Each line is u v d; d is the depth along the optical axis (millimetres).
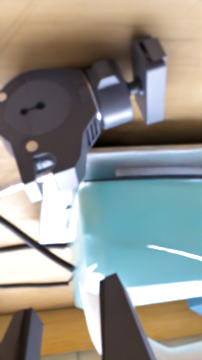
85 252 310
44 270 573
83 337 755
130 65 260
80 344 750
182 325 790
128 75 268
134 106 297
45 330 748
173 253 326
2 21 215
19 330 121
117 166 325
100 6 217
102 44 241
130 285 327
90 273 311
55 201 360
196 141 349
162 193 329
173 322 789
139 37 240
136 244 318
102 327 110
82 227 309
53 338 746
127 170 326
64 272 593
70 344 747
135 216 319
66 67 254
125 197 321
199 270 336
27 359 114
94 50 245
